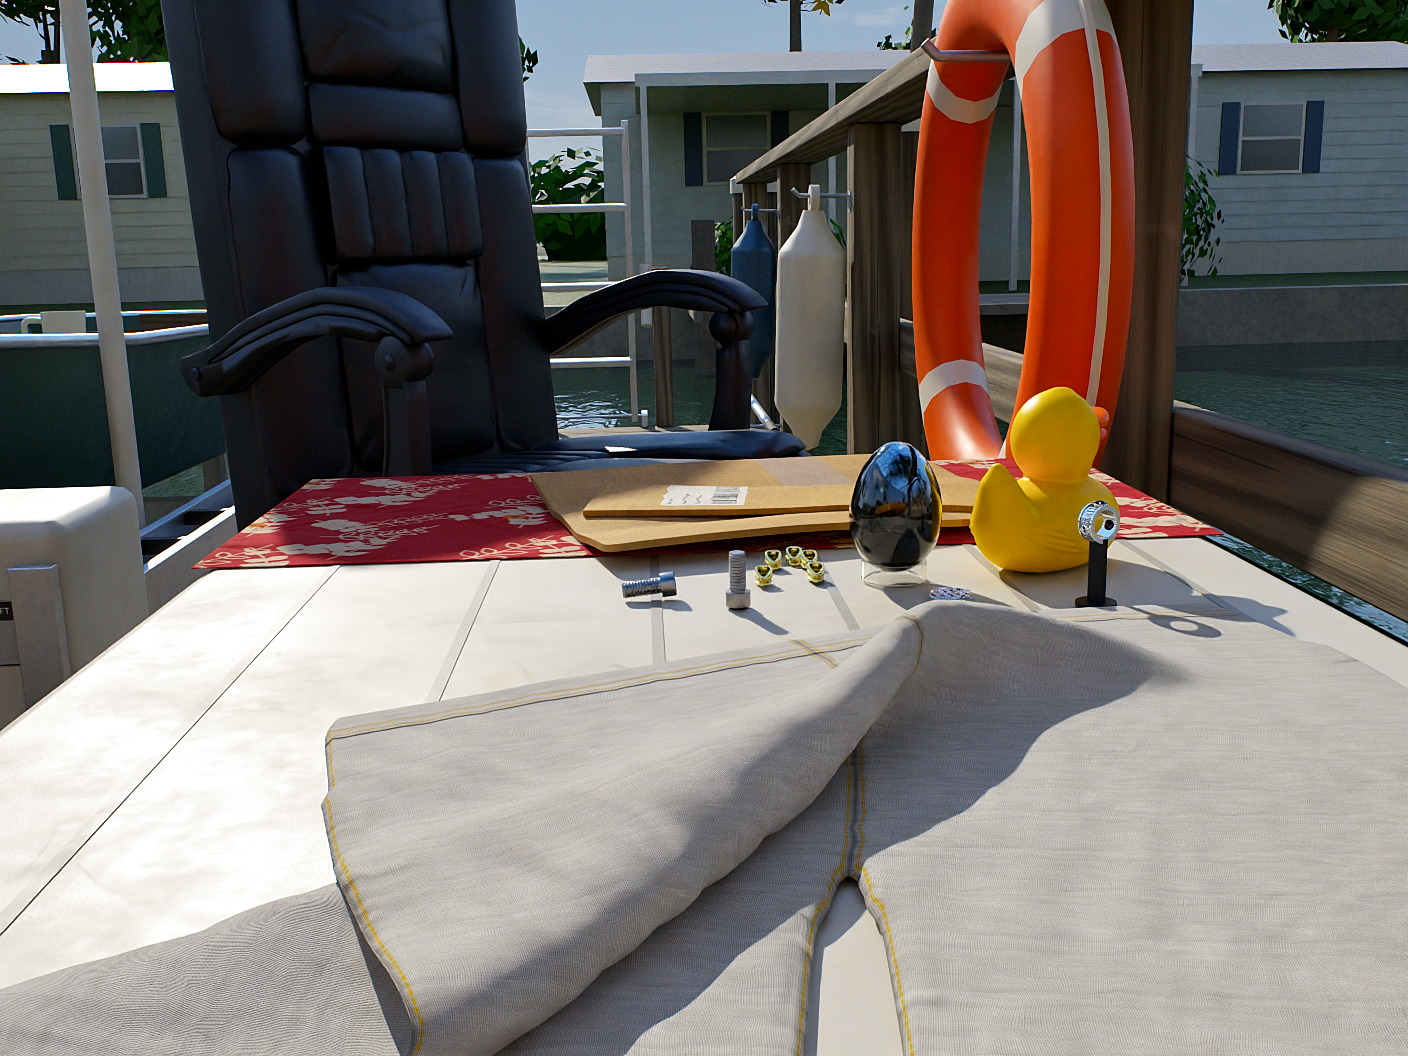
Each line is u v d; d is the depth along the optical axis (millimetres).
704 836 332
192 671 544
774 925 321
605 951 292
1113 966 299
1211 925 316
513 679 525
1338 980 292
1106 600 605
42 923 342
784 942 313
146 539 2607
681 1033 278
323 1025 273
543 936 285
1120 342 1000
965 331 1430
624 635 580
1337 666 499
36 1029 258
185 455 3774
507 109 1779
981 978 296
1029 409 663
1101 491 671
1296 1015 279
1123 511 804
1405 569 873
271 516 848
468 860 321
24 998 268
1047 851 356
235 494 1573
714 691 487
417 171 1661
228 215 1491
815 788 377
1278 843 357
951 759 419
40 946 331
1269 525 1062
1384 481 897
